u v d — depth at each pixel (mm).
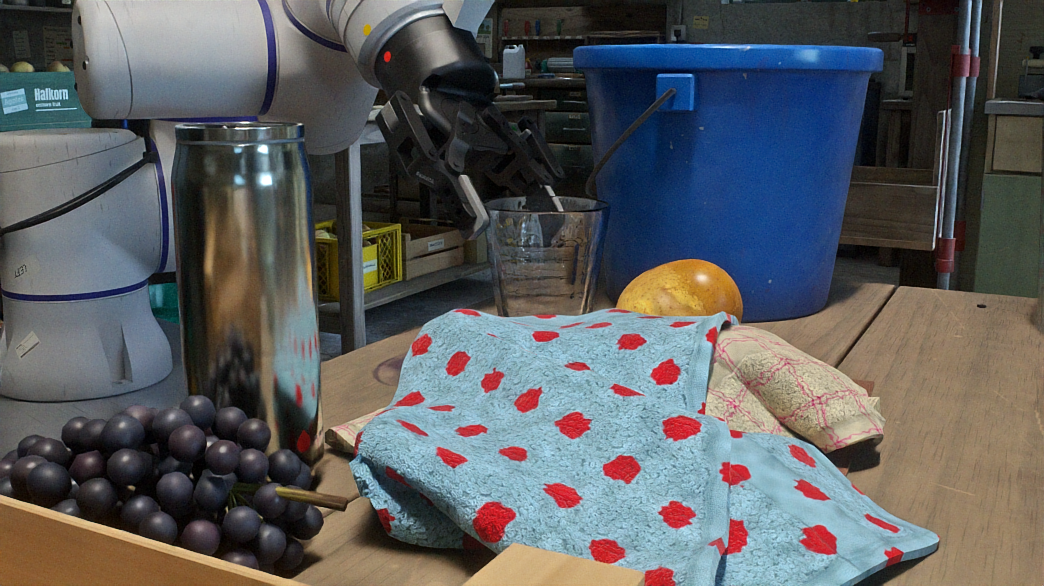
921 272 3218
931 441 496
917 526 391
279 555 343
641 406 398
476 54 715
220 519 369
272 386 410
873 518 387
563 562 209
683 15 5899
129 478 326
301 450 424
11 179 1079
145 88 772
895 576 362
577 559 210
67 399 1106
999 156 2547
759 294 721
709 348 459
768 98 676
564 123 5650
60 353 1105
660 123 699
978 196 3138
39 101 3155
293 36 813
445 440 396
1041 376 602
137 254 1146
